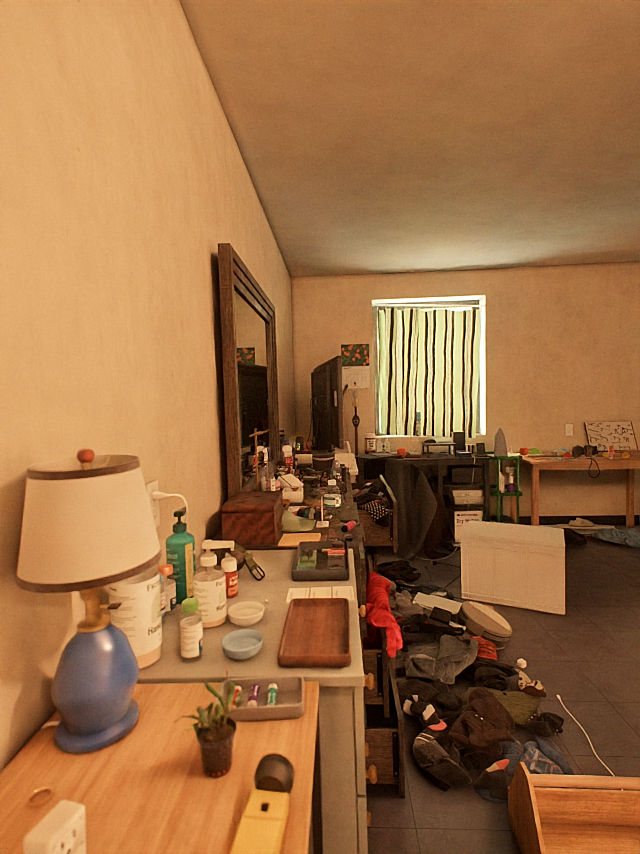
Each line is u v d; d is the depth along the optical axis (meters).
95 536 0.609
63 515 0.601
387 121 2.119
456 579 3.414
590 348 4.618
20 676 0.680
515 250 4.049
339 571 1.200
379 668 1.557
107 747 0.654
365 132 2.198
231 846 0.506
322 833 0.786
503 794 1.568
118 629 0.700
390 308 4.681
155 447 1.172
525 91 1.956
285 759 0.562
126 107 1.075
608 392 4.639
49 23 0.801
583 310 4.597
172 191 1.352
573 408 4.660
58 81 0.817
